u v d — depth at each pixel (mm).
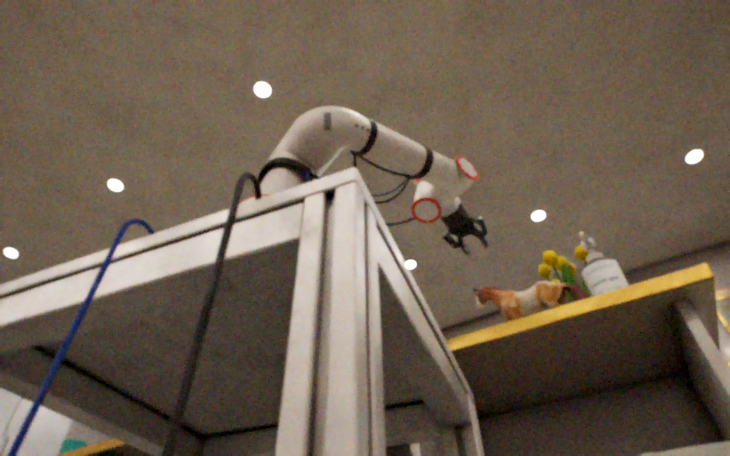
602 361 859
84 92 2330
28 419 237
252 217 334
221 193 2837
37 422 4080
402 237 3128
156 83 2292
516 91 2316
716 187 2782
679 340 800
